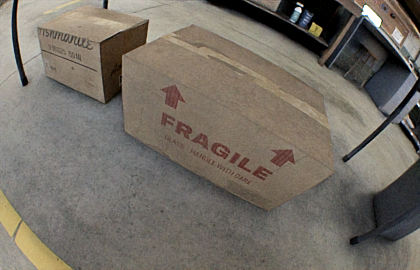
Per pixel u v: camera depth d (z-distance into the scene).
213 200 0.421
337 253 0.408
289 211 0.462
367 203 0.586
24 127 0.346
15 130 0.327
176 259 0.314
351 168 0.690
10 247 0.161
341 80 1.599
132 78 0.316
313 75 1.267
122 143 0.435
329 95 1.131
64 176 0.331
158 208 0.369
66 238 0.258
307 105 0.382
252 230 0.400
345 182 0.617
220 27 1.234
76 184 0.333
